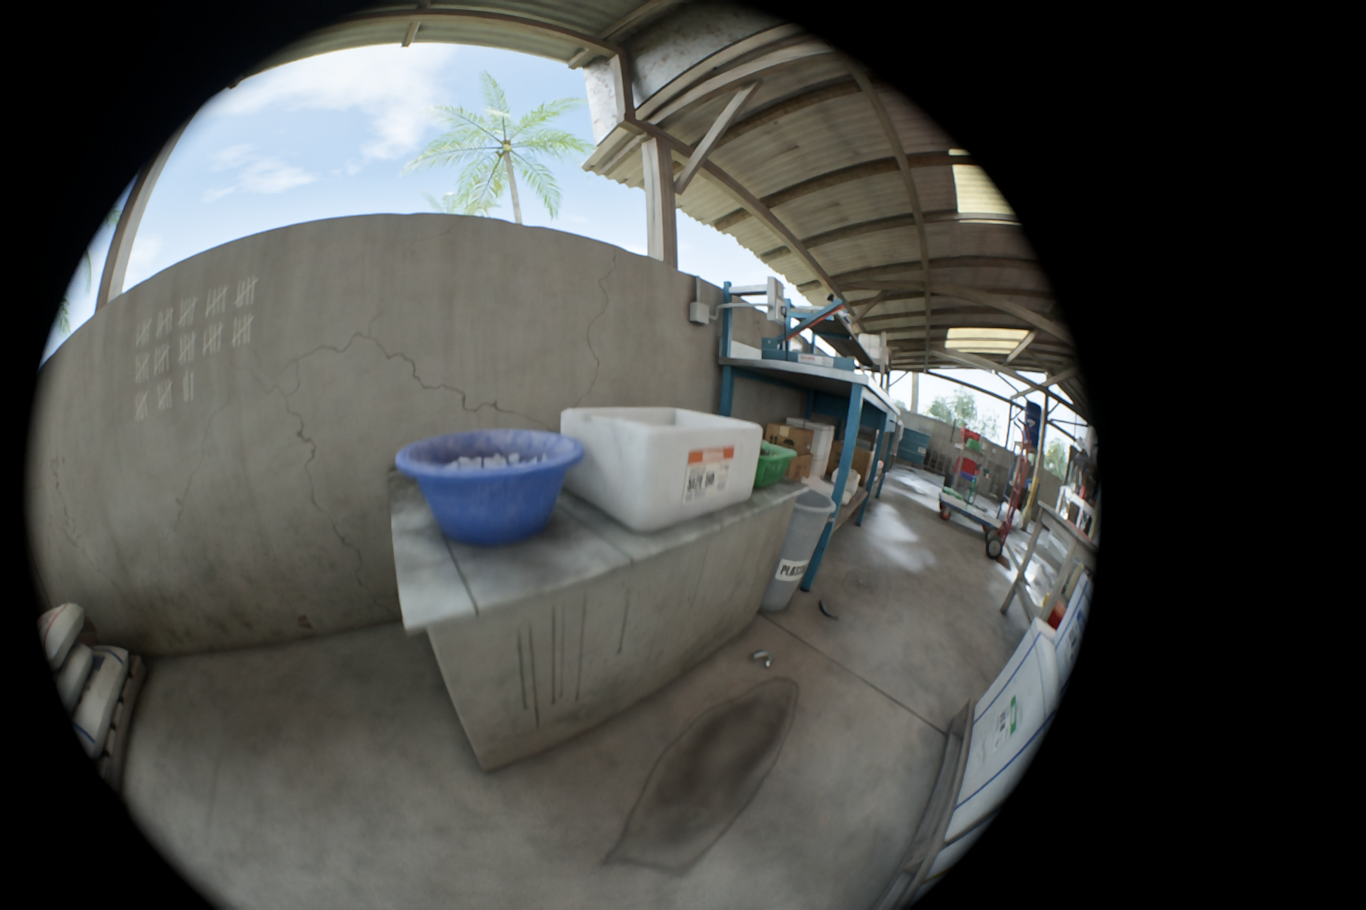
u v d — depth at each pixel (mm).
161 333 278
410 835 332
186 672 446
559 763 532
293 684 598
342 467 698
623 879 279
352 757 464
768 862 238
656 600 520
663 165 775
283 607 701
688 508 490
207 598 545
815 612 914
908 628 704
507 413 876
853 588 1003
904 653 611
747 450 532
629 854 329
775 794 383
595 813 420
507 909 217
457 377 773
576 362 922
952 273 784
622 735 595
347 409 659
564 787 478
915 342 2534
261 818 219
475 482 332
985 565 860
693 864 285
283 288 458
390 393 702
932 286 1035
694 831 354
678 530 470
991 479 2477
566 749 565
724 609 709
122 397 238
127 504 318
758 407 1512
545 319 826
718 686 700
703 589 600
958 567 945
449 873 273
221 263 320
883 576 1041
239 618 621
